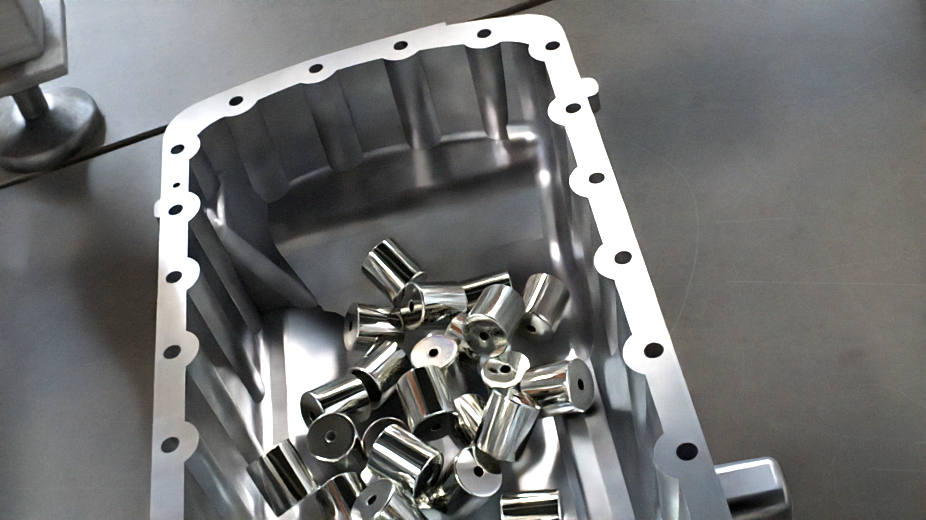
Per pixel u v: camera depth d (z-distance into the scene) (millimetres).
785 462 639
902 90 806
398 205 748
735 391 675
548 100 724
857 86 817
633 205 784
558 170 734
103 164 919
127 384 766
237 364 677
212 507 580
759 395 670
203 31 1012
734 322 706
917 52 828
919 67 818
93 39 1037
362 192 759
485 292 683
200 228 681
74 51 1031
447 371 681
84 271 844
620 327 596
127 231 863
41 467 735
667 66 868
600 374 651
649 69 870
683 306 721
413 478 613
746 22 884
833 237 734
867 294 701
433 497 640
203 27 1016
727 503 515
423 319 701
